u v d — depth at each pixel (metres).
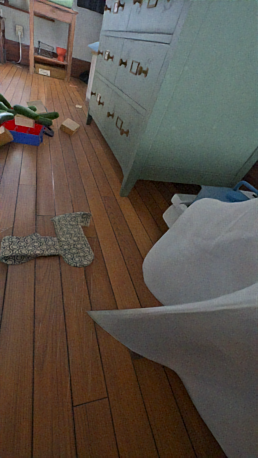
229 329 0.139
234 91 0.714
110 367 0.425
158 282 0.326
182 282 0.289
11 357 0.399
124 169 0.909
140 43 0.779
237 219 0.214
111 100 1.076
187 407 0.404
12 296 0.488
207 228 0.242
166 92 0.659
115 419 0.367
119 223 0.791
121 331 0.216
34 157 1.029
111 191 0.956
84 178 0.988
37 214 0.722
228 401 0.218
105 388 0.397
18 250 0.556
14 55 3.036
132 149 0.830
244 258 0.195
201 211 0.279
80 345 0.443
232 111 0.766
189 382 0.255
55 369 0.401
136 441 0.352
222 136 0.836
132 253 0.687
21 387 0.370
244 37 0.605
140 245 0.726
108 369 0.422
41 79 2.619
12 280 0.518
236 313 0.128
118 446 0.342
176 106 0.706
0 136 0.987
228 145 0.875
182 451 0.356
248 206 0.218
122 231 0.760
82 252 0.626
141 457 0.339
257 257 0.178
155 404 0.396
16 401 0.354
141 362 0.446
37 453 0.316
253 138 0.878
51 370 0.398
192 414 0.398
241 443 0.213
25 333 0.436
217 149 0.877
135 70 0.815
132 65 0.842
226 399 0.219
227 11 0.553
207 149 0.866
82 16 2.916
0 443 0.315
